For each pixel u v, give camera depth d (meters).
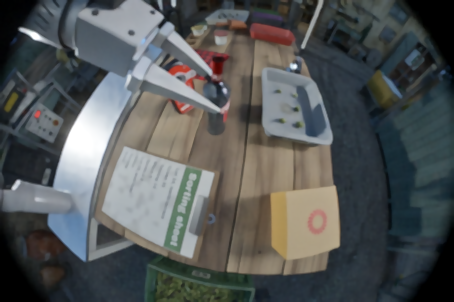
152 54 0.537
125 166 0.297
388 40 1.393
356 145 1.271
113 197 0.264
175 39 0.110
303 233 0.173
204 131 0.341
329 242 0.161
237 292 0.418
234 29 0.625
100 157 0.315
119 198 0.264
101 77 1.380
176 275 0.390
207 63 0.432
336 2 1.465
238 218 0.261
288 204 0.197
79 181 0.280
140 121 0.358
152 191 0.275
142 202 0.264
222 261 0.223
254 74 0.436
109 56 0.066
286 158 0.312
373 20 1.255
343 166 1.167
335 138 1.306
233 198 0.277
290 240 0.173
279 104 0.374
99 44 0.053
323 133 0.303
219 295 0.421
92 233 0.244
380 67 2.224
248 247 0.235
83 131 0.357
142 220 0.248
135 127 0.350
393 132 0.984
